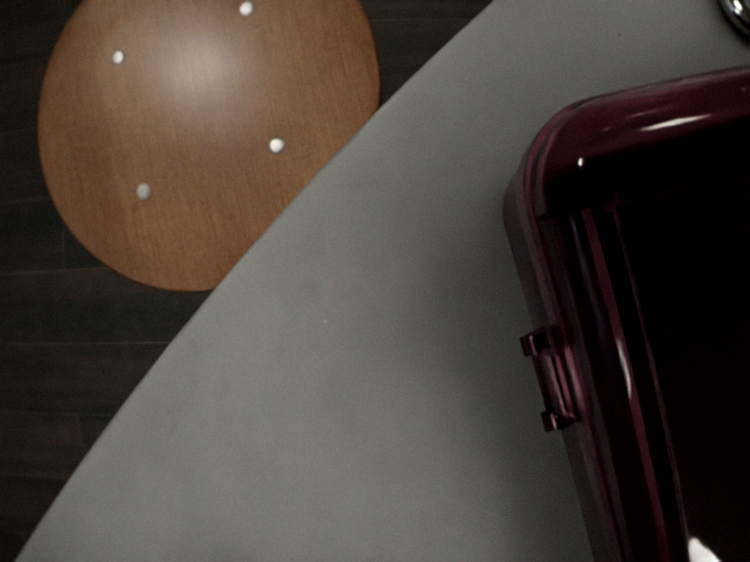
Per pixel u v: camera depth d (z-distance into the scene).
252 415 0.130
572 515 0.138
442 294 0.129
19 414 0.900
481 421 0.134
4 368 0.887
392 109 0.123
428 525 0.136
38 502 0.924
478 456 0.135
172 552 0.133
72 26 0.361
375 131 0.123
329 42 0.382
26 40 0.812
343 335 0.129
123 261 0.390
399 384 0.131
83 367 0.900
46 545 0.130
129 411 0.127
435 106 0.124
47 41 0.818
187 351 0.127
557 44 0.124
